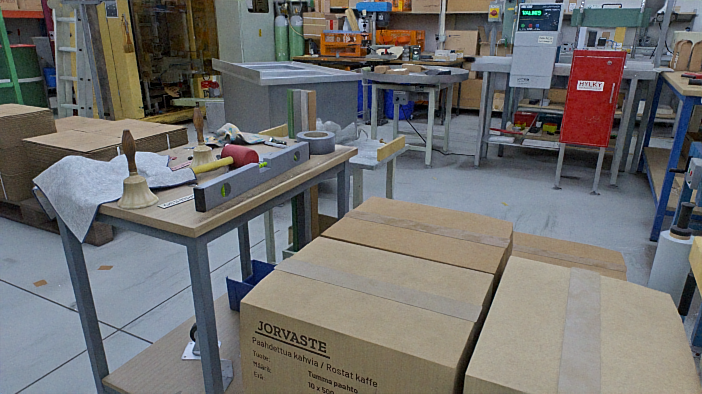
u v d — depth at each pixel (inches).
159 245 102.76
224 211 38.26
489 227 44.07
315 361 30.62
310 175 49.00
